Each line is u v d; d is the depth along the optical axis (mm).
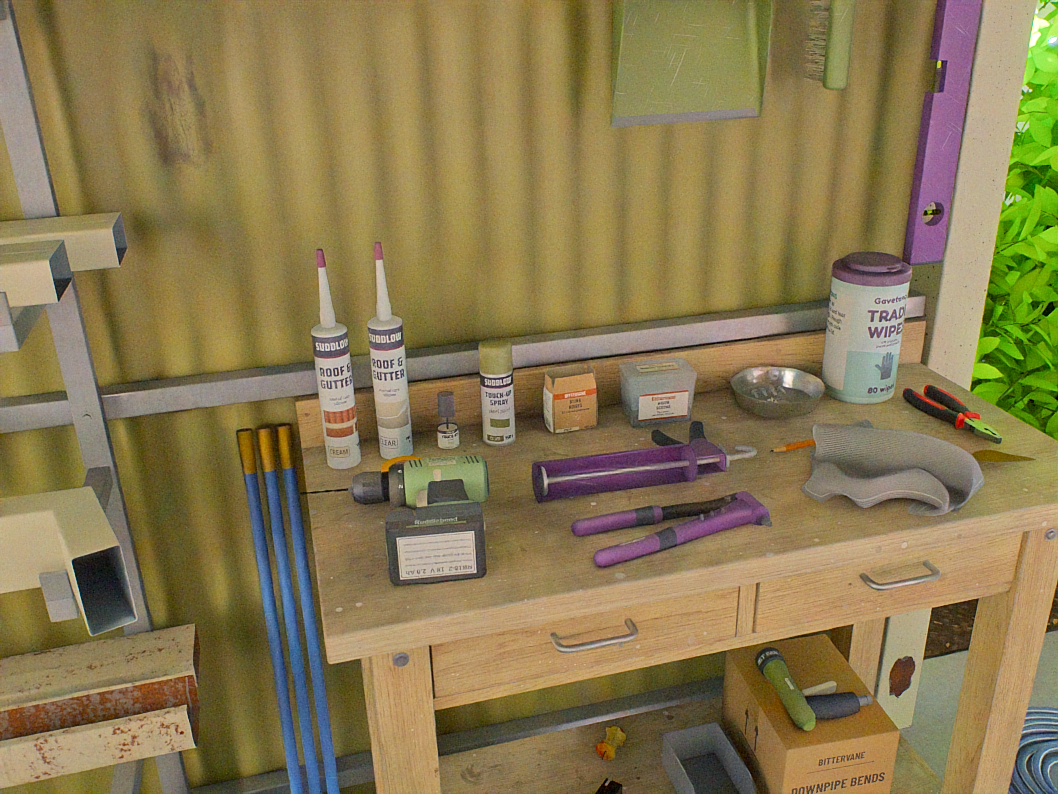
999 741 1519
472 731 1859
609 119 1476
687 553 1189
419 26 1356
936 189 1546
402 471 1285
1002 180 1616
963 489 1282
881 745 1579
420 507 1166
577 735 1817
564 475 1311
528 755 1774
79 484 1494
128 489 1517
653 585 1148
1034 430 1471
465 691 1210
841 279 1516
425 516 1142
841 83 1437
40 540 1102
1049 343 2118
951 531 1243
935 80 1481
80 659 1454
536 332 1592
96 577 1141
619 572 1156
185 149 1344
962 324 1711
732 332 1628
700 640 1281
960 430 1478
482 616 1100
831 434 1372
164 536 1549
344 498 1338
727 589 1258
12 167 1224
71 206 1338
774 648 1700
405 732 1200
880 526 1233
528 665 1220
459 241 1497
